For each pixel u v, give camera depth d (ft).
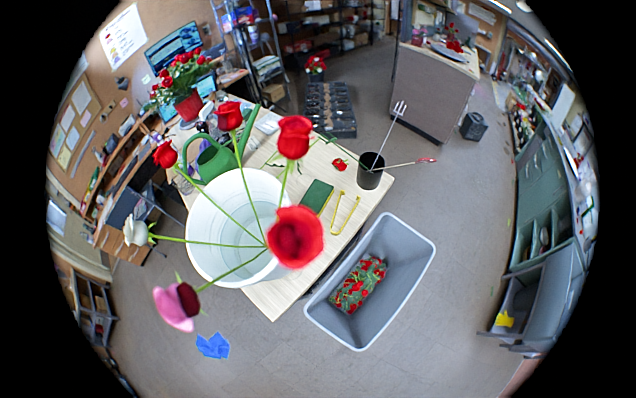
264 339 3.087
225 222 1.442
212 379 2.227
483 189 4.410
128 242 0.530
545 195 2.099
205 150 1.824
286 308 1.427
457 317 2.817
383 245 3.061
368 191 1.939
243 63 4.414
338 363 2.723
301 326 3.257
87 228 1.608
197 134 1.498
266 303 1.450
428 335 2.768
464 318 2.743
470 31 4.503
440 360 2.284
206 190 1.169
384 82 7.537
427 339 2.717
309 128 0.699
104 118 1.913
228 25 3.379
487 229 3.778
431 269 3.587
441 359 2.293
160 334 2.710
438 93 3.924
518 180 4.285
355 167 2.101
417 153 5.251
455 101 3.681
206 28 3.187
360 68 8.448
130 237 0.544
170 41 2.466
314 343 3.031
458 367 1.957
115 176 2.785
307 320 3.326
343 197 1.929
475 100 7.057
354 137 5.679
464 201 4.310
